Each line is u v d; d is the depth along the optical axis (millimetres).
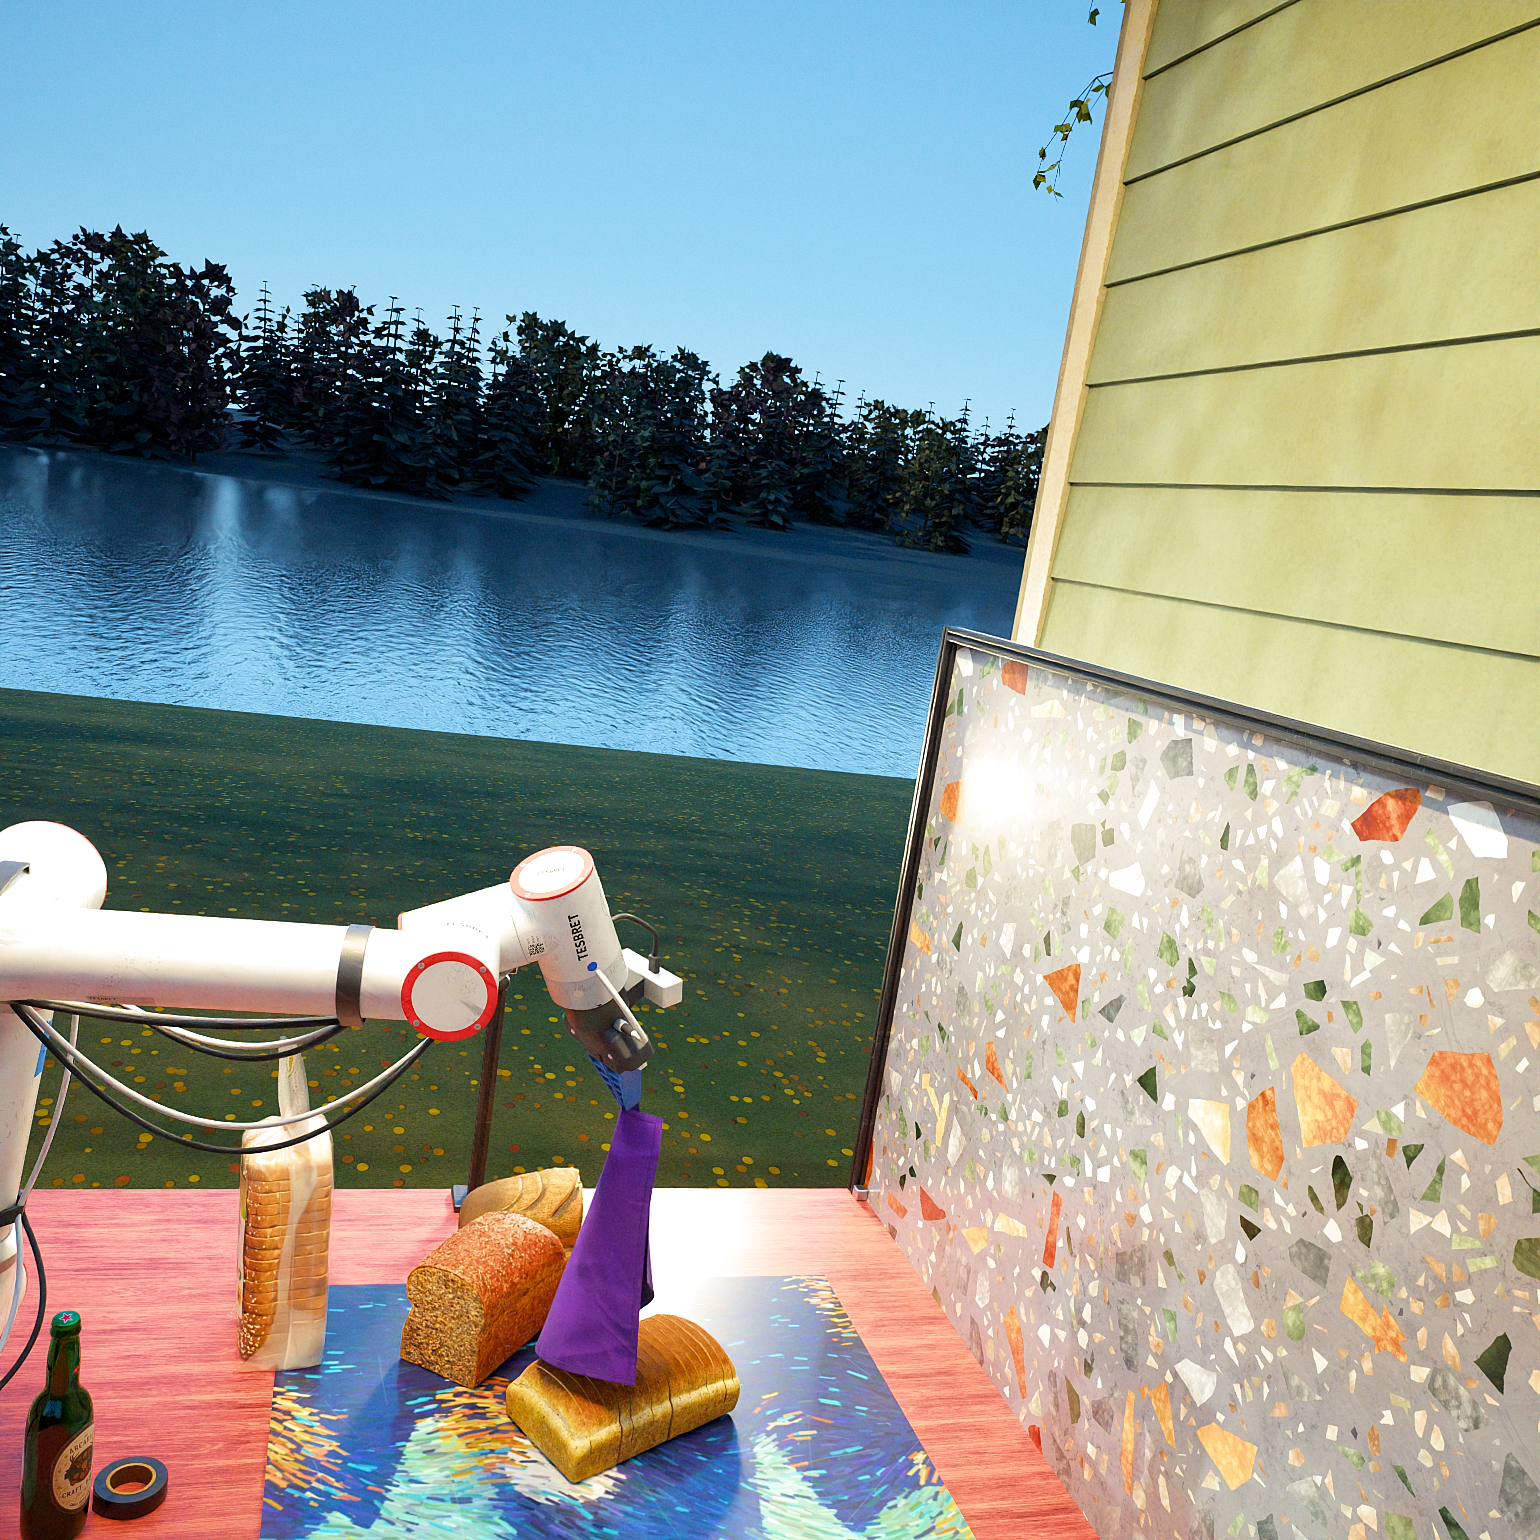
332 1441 1443
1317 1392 1186
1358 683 1511
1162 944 1461
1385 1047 1146
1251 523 1728
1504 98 1386
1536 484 1295
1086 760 1641
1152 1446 1400
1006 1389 1689
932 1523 1455
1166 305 1971
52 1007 1181
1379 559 1496
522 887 1263
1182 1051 1411
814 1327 1781
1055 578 2225
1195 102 1946
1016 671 1831
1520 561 1310
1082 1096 1584
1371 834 1184
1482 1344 1028
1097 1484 1486
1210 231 1874
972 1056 1853
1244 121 1819
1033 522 2289
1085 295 2188
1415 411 1465
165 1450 1398
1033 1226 1662
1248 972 1323
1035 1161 1671
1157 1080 1448
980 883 1876
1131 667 1964
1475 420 1381
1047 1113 1654
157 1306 1627
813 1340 1752
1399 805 1156
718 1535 1392
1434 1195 1084
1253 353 1750
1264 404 1725
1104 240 2145
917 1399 1667
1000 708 1866
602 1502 1413
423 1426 1486
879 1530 1433
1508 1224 1015
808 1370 1688
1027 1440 1620
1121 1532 1437
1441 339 1432
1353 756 1185
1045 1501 1519
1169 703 1454
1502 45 1399
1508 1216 1016
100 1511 1300
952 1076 1905
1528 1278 995
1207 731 1419
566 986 1301
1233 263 1823
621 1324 1429
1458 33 1452
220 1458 1398
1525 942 1023
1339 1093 1193
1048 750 1731
